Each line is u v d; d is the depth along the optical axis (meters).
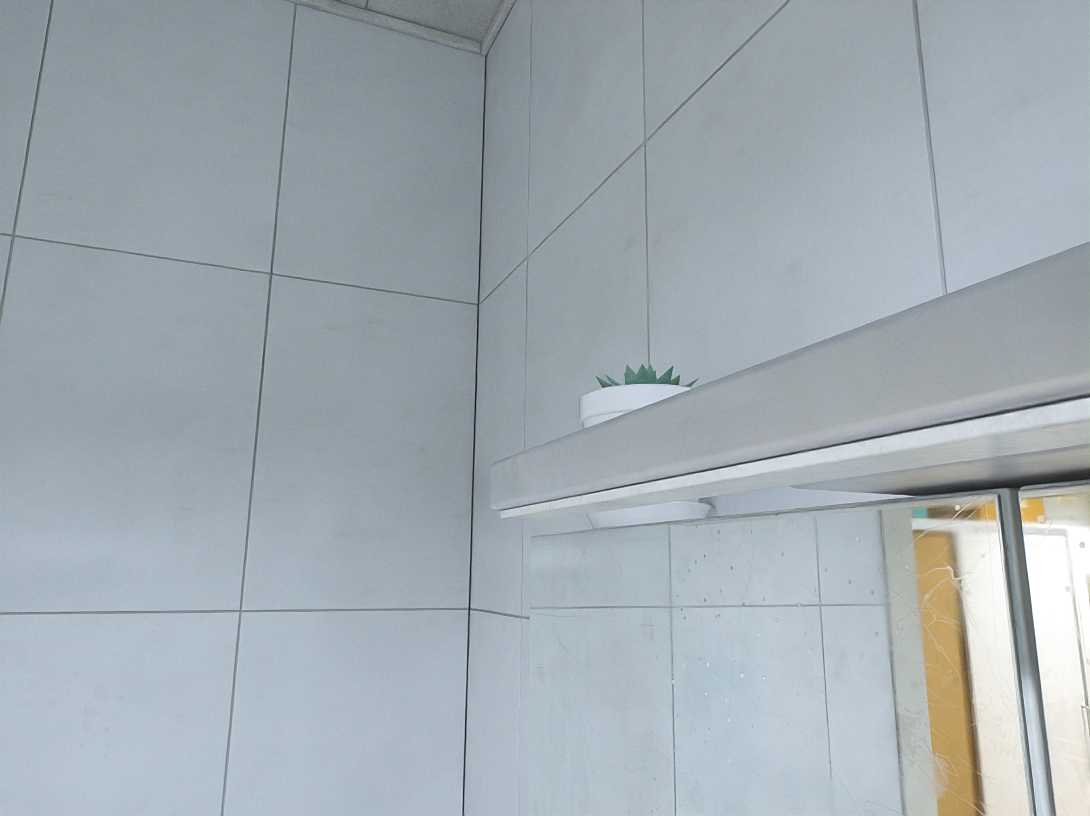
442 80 1.222
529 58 1.057
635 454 0.279
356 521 1.041
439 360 1.131
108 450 0.941
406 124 1.183
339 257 1.101
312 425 1.042
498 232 1.115
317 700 0.980
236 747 0.935
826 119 0.495
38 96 0.985
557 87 0.948
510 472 0.398
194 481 0.972
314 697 0.979
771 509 0.510
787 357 0.208
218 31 1.094
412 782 1.006
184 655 0.931
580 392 0.804
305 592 0.999
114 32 1.037
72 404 0.935
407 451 1.087
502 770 0.909
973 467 0.194
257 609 0.973
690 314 0.623
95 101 1.011
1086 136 0.339
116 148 1.010
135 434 0.956
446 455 1.108
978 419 0.157
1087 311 0.135
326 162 1.120
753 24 0.579
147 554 0.936
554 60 0.966
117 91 1.024
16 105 0.973
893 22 0.450
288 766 0.953
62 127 0.989
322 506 1.027
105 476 0.934
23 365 0.922
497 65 1.198
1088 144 0.338
